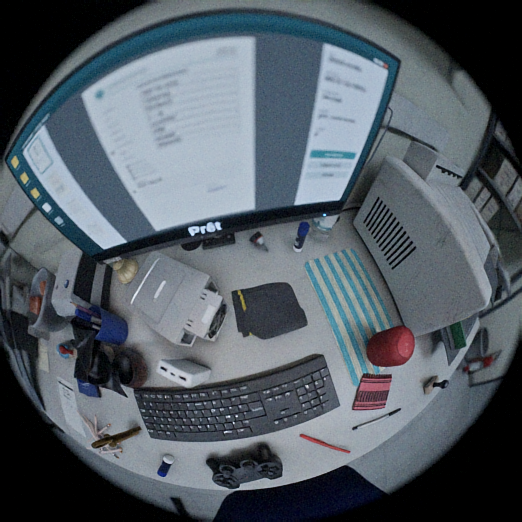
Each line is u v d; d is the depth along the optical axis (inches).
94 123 2.92
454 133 10.19
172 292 11.72
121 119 3.50
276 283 15.52
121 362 9.92
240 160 7.08
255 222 11.41
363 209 16.27
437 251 8.05
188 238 11.08
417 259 10.24
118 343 11.10
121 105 3.03
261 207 10.27
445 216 6.94
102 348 9.73
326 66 3.42
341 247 17.83
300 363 11.44
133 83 2.54
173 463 5.07
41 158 1.99
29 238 8.12
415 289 10.63
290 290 14.63
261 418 8.65
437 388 7.10
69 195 4.60
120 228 8.13
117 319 11.56
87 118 2.54
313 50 2.80
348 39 2.00
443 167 8.00
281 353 12.25
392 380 9.59
